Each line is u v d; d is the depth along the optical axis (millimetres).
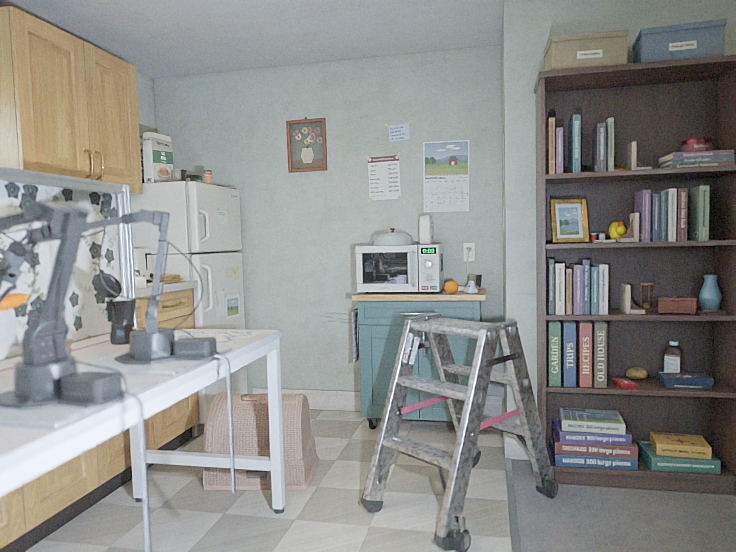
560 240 2462
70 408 1188
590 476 2451
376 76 3458
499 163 3338
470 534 2080
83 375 1256
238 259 3579
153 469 2763
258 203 3683
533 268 2705
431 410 3099
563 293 2424
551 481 2341
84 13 2701
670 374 2443
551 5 2603
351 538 2075
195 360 1644
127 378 1446
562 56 2361
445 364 2522
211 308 3129
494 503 2319
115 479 2532
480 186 3372
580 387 2438
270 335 2146
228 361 1664
